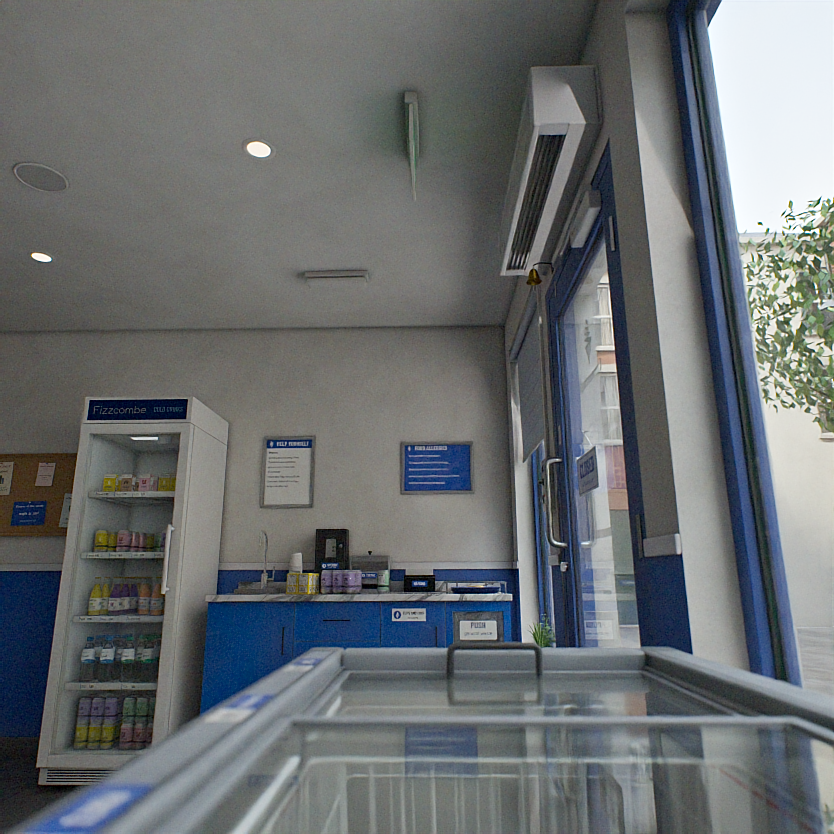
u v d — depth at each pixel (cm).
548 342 261.6
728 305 129.6
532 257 249.7
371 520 384.2
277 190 268.1
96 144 239.2
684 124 144.5
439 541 380.0
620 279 162.7
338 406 402.8
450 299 374.5
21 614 375.9
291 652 313.6
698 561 122.6
